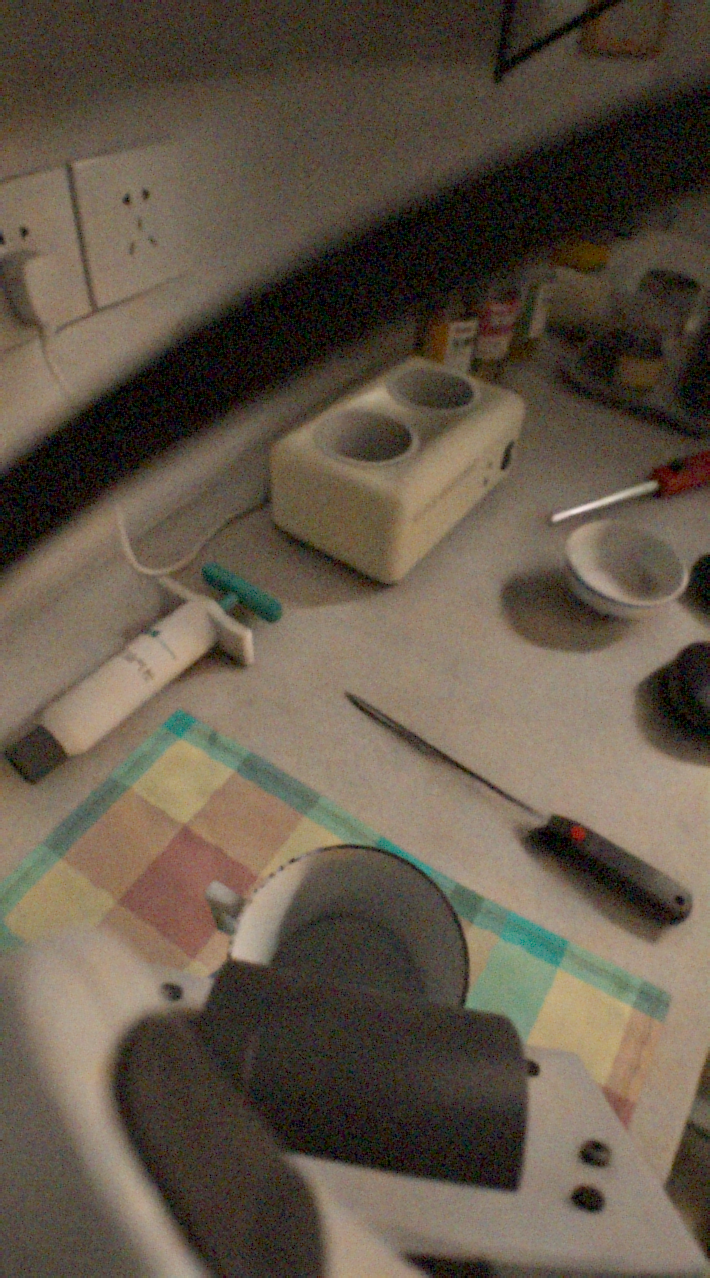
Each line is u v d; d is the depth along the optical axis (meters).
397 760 0.397
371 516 0.441
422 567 0.512
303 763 0.390
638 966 0.329
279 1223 0.057
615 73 0.977
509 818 0.378
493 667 0.452
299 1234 0.057
